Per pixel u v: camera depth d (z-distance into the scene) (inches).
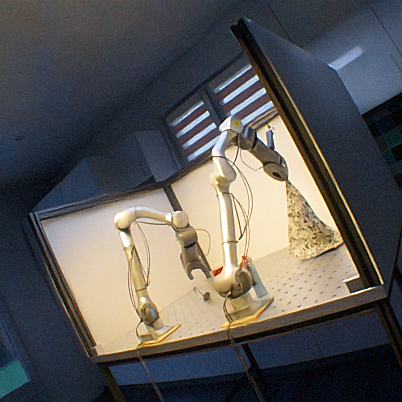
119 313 65.80
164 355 46.68
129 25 85.40
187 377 106.80
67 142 135.87
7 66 76.38
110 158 121.58
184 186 89.10
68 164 158.21
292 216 55.56
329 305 31.47
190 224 90.25
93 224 70.46
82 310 60.41
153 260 78.23
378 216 36.81
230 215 43.46
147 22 87.73
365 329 72.48
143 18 85.29
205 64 109.67
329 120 37.97
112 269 69.16
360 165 40.63
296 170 71.99
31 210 155.23
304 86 36.09
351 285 30.08
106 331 61.99
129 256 51.06
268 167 53.24
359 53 72.12
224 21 103.12
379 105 72.66
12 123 101.35
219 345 40.64
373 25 69.17
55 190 127.53
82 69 94.08
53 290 142.72
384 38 68.50
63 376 132.33
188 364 105.32
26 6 62.63
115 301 66.36
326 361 81.98
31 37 71.70
